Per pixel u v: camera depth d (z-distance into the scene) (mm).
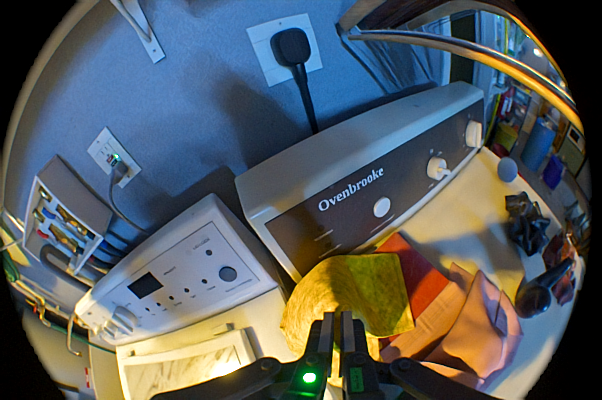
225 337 241
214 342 238
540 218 121
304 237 226
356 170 208
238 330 247
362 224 252
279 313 270
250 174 234
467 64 706
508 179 220
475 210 250
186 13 125
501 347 63
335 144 221
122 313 210
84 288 210
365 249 292
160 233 224
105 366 303
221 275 251
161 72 173
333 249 255
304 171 206
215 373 198
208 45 181
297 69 243
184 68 189
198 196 357
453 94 239
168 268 228
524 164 896
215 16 149
